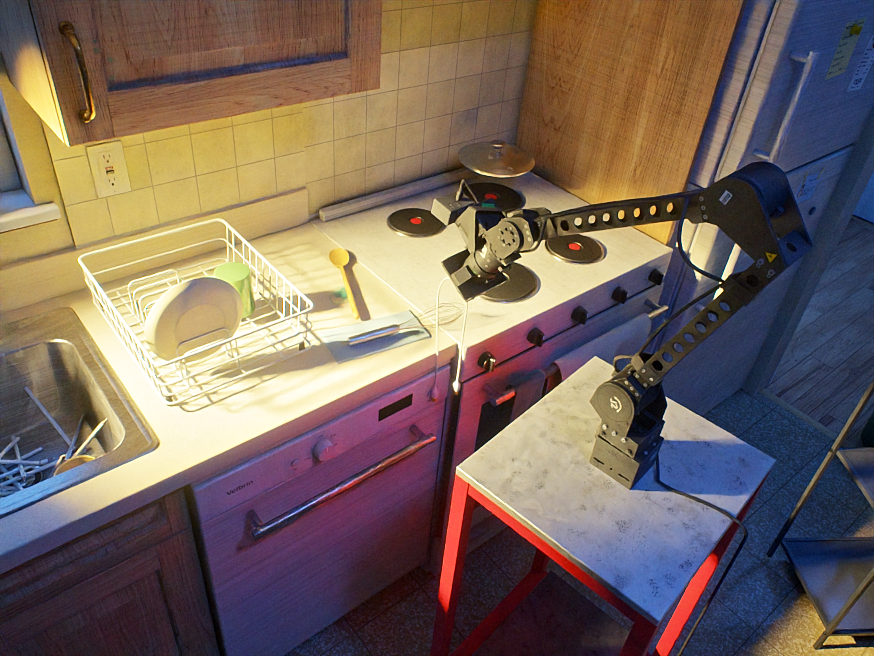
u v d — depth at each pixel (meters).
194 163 1.582
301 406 1.324
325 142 1.783
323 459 1.387
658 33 1.748
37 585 1.147
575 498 1.157
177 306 1.251
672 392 2.292
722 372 2.537
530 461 1.213
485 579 2.084
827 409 2.822
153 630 1.400
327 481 1.480
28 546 1.054
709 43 1.656
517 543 2.194
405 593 2.027
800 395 2.877
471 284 1.300
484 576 2.092
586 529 1.109
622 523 1.125
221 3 1.122
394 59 1.789
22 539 1.054
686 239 1.934
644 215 0.985
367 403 1.437
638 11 1.770
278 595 1.587
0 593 1.103
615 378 1.133
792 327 2.693
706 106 1.715
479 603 2.021
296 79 1.277
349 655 1.870
